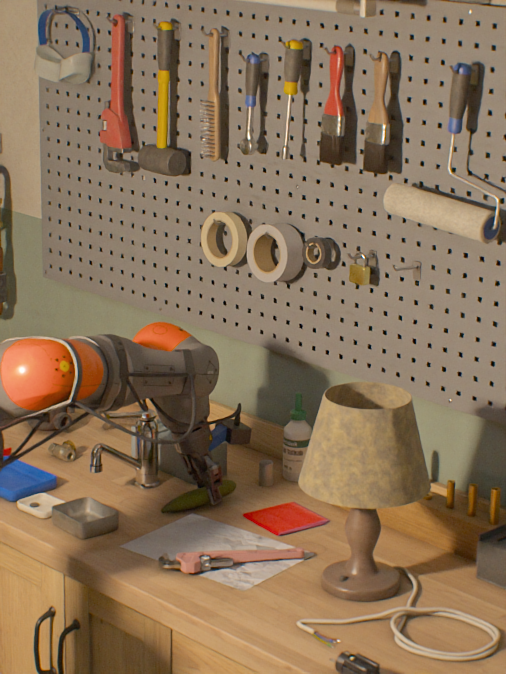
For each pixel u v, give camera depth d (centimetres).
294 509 336.9
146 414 343.8
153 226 379.0
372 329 336.3
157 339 322.3
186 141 365.7
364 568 301.5
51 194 404.0
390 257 329.2
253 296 359.6
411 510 324.9
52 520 328.6
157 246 379.3
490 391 317.3
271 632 286.9
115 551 317.5
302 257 343.9
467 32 305.4
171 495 344.0
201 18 355.0
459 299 318.6
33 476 351.5
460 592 302.8
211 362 322.0
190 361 316.8
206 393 322.9
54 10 379.6
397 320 331.0
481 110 306.4
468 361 319.8
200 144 362.6
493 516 313.1
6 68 411.2
